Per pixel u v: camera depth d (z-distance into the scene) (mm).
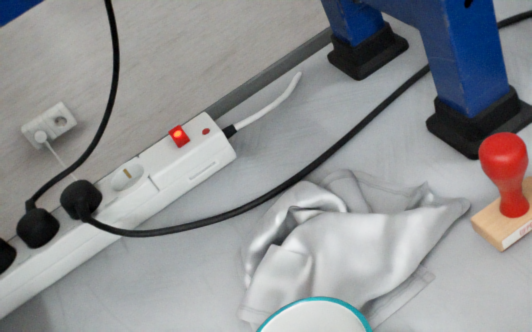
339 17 657
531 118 540
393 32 711
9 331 625
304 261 509
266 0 2192
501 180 429
